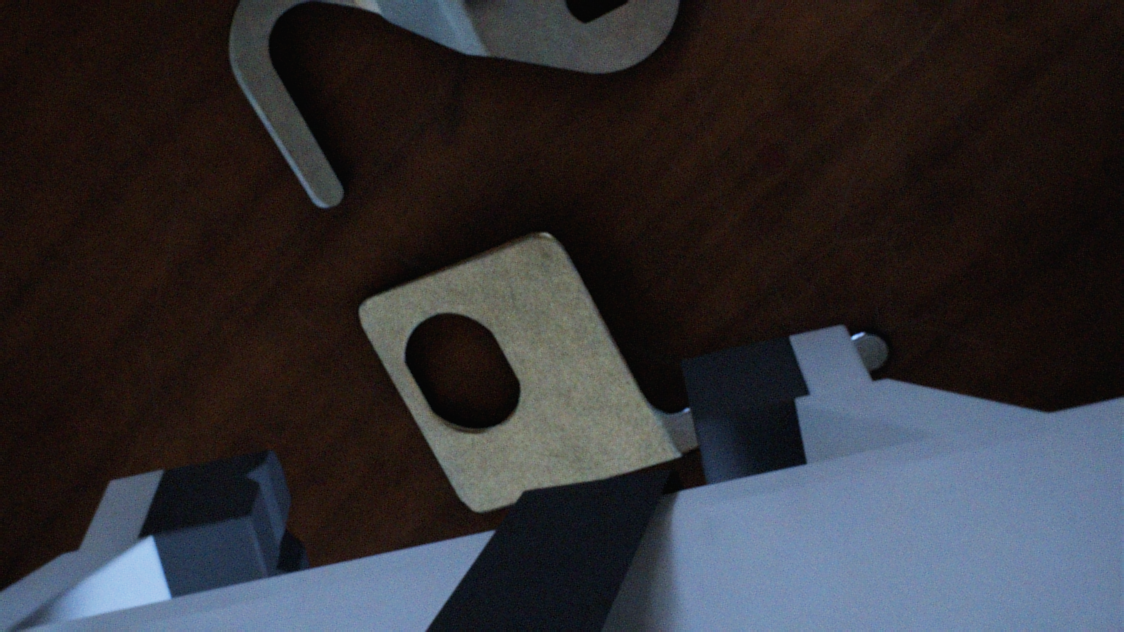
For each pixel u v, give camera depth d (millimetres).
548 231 275
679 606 116
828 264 278
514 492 297
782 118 272
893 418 153
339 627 122
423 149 285
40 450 318
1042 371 277
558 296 278
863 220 274
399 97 283
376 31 280
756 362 173
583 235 284
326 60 283
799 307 281
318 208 292
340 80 284
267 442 308
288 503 183
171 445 312
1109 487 117
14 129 298
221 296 300
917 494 122
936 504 120
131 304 304
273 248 296
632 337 288
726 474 166
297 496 310
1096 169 265
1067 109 263
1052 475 120
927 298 276
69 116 295
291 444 307
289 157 284
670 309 285
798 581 115
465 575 116
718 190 277
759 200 277
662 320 286
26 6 290
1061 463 121
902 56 265
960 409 152
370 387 301
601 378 281
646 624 114
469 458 297
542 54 269
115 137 295
